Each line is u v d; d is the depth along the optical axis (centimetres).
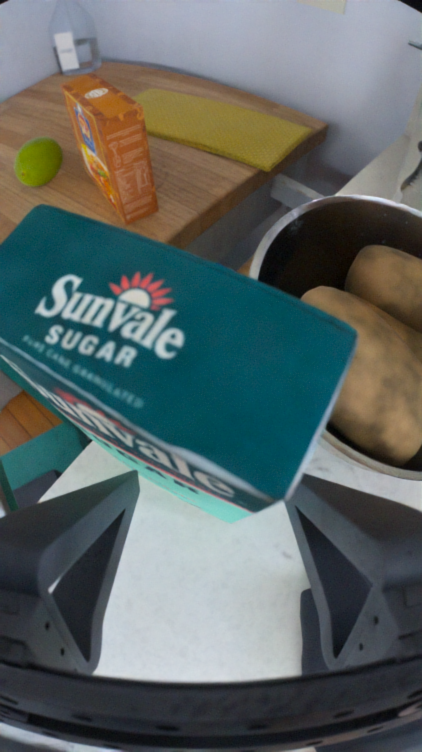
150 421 6.9
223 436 6.7
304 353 7.2
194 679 19.0
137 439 9.0
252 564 21.7
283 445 6.6
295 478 6.5
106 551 11.0
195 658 19.5
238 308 7.5
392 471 16.2
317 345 7.3
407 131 37.1
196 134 40.5
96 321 7.5
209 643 19.9
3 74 48.5
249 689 5.0
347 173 52.7
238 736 5.4
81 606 9.3
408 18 22.5
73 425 97.2
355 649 7.1
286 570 21.5
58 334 7.5
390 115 38.2
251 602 20.8
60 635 7.0
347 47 32.5
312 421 6.7
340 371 7.1
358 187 32.9
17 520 8.2
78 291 7.8
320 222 23.5
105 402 7.0
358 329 17.2
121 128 25.2
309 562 10.8
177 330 7.4
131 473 13.5
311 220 22.9
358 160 49.0
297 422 6.7
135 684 5.2
